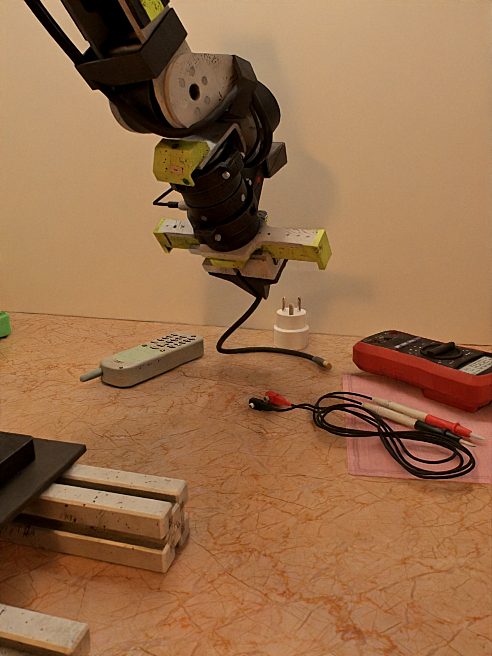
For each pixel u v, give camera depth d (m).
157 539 0.340
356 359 0.609
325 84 0.668
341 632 0.296
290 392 0.583
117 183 0.779
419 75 0.638
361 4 0.633
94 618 0.308
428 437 0.470
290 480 0.430
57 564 0.348
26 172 0.813
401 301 0.718
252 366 0.654
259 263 0.549
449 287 0.696
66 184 0.801
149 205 0.775
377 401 0.544
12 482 0.351
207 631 0.298
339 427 0.485
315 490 0.417
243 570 0.340
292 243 0.522
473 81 0.625
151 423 0.523
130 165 0.766
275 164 0.570
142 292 0.818
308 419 0.525
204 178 0.470
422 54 0.631
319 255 0.517
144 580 0.334
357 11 0.636
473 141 0.642
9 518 0.321
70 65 0.748
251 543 0.363
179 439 0.494
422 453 0.462
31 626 0.253
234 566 0.343
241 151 0.509
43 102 0.774
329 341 0.732
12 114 0.793
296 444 0.482
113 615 0.309
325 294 0.743
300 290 0.751
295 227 0.728
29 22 0.746
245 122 0.486
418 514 0.388
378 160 0.676
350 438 0.488
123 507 0.334
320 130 0.684
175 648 0.288
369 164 0.680
